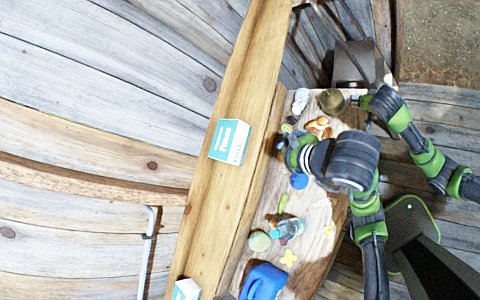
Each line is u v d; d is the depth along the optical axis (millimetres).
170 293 559
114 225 485
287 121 834
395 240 747
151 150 558
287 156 323
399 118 306
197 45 601
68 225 372
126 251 518
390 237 779
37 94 280
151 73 511
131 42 440
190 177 687
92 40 356
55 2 236
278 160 854
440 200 701
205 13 599
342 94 628
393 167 1048
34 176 251
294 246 678
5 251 200
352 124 637
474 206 460
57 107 329
